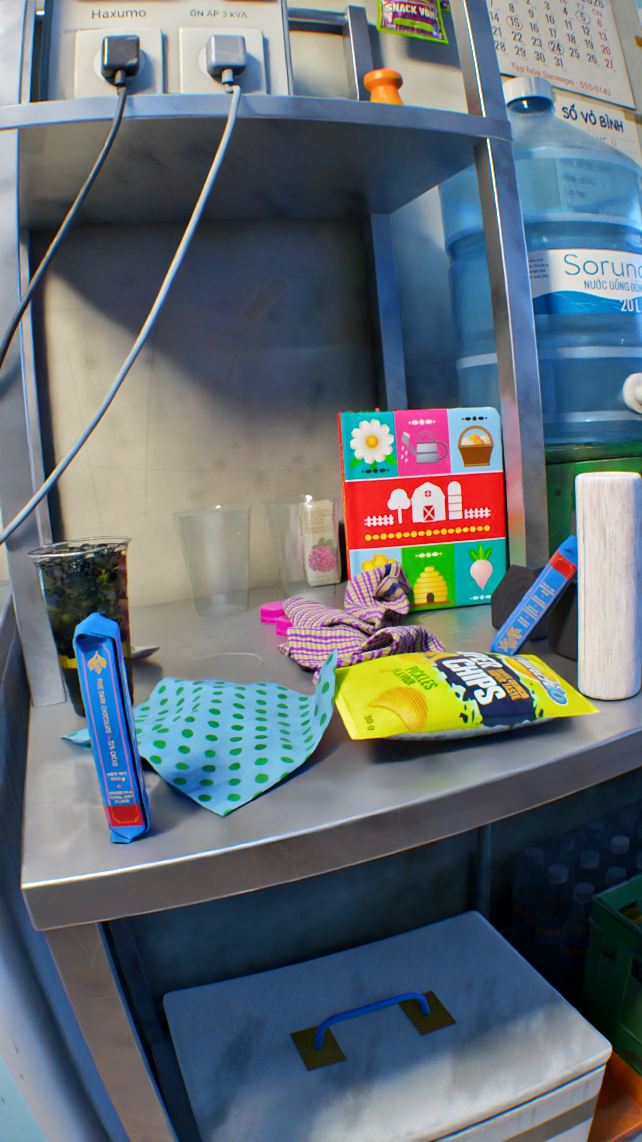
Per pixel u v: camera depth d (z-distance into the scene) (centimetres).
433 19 87.7
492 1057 59.6
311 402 96.8
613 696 49.1
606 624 48.5
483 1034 63.1
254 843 36.1
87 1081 41.0
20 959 35.1
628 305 74.0
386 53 92.5
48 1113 34.9
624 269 73.3
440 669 47.2
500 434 75.5
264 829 37.3
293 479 97.5
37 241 81.2
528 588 63.6
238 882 36.0
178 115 54.1
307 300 94.6
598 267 72.7
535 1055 58.8
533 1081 55.6
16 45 48.0
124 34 55.1
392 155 69.3
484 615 74.5
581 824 125.2
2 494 54.4
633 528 47.3
